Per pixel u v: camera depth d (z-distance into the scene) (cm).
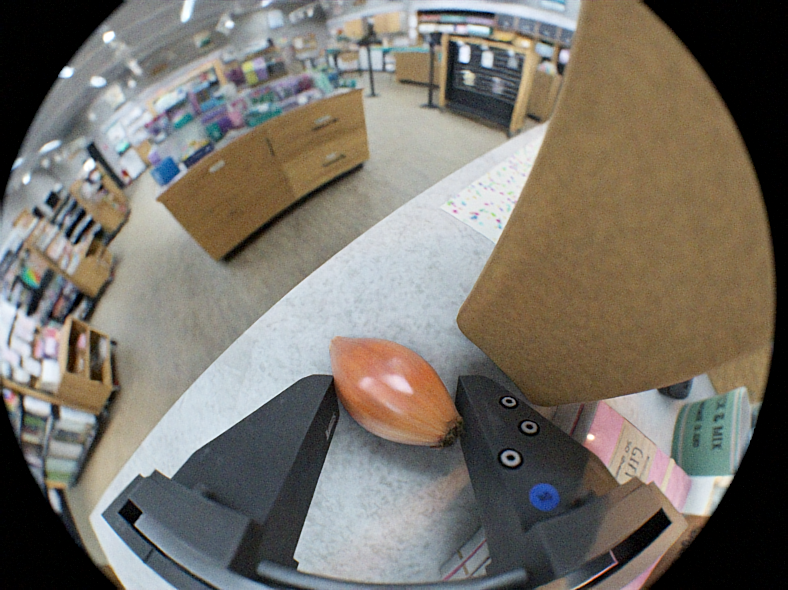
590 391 5.7
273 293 118.7
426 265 14.8
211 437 10.0
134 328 114.6
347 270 15.0
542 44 186.8
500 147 23.1
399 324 13.0
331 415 8.8
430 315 13.2
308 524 7.8
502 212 16.9
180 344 106.6
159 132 66.2
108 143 231.9
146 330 113.0
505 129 216.4
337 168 147.9
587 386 5.8
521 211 5.0
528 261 5.7
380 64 466.0
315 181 142.6
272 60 80.3
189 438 9.8
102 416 69.7
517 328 8.1
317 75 85.6
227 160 88.2
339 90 108.4
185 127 74.2
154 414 84.1
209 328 110.8
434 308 13.3
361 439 10.2
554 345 6.7
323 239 134.4
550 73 164.7
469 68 170.5
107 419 75.8
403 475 9.2
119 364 99.5
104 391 73.3
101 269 129.9
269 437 5.6
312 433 6.5
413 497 8.5
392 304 13.6
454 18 248.5
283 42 419.8
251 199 115.8
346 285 14.5
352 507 8.4
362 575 6.1
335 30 454.0
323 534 7.5
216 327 110.9
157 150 69.3
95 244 129.4
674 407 7.0
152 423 81.1
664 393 7.3
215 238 112.2
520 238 5.4
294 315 13.7
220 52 313.9
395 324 13.0
